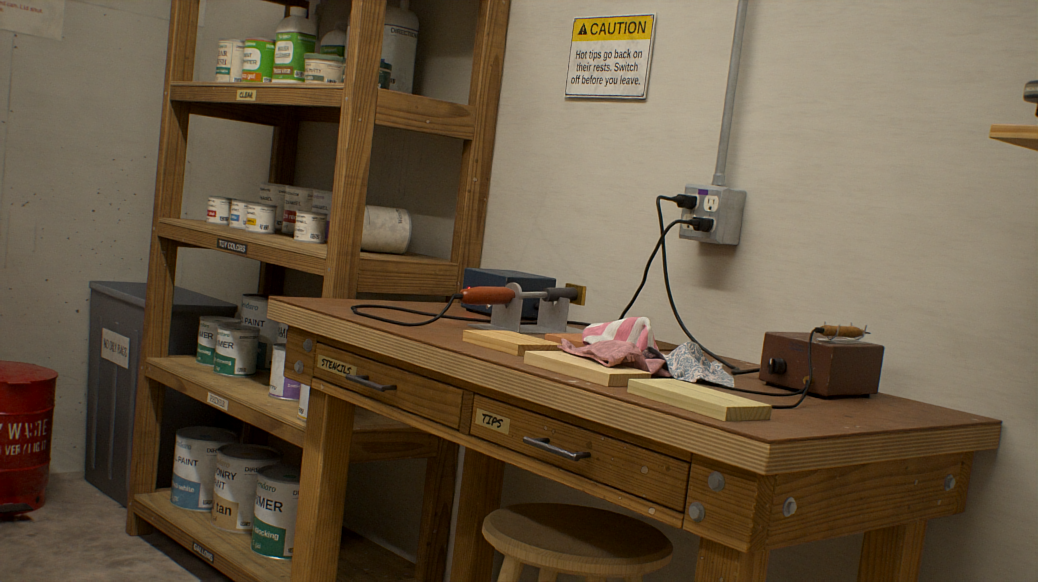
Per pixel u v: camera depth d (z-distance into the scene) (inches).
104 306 138.17
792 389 71.85
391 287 100.11
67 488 139.43
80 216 142.30
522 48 102.90
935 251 73.21
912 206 74.46
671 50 89.92
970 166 71.60
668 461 59.76
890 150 75.71
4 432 124.92
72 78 139.07
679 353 72.29
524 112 102.53
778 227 82.14
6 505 125.20
